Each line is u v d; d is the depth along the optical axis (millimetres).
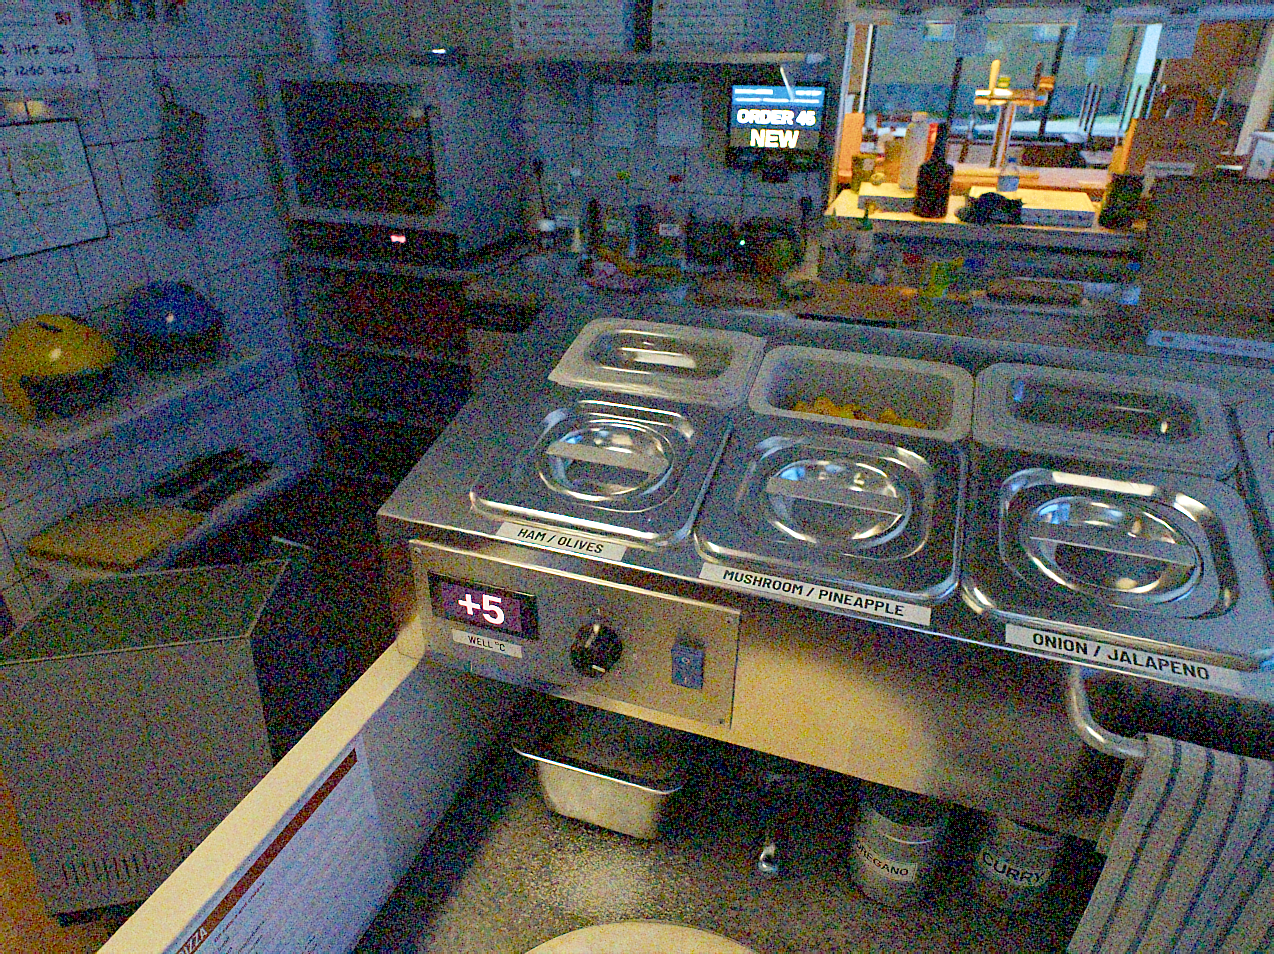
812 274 2483
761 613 535
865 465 611
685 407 674
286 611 1656
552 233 2614
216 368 2205
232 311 2626
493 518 604
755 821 762
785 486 598
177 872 503
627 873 714
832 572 528
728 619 541
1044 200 2436
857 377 721
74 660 1353
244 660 1407
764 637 543
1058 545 561
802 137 2447
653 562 558
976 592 507
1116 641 481
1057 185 3924
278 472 2486
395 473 2988
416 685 677
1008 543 544
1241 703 450
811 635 529
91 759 1406
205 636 1404
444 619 639
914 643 505
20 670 1341
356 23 2852
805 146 2455
